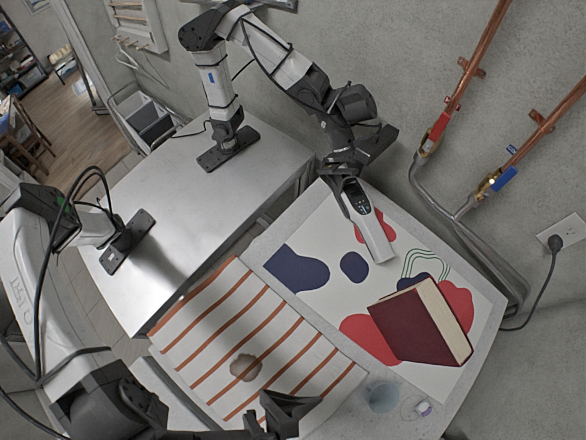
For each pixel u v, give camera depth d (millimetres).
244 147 714
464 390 388
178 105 1318
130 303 505
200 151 716
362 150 409
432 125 423
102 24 1014
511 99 260
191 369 430
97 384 119
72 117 2357
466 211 452
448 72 320
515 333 476
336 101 424
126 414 119
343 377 429
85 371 122
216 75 459
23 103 2848
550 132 232
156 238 586
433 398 390
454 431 406
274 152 711
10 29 2036
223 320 485
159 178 671
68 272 1446
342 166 672
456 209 513
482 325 458
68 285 1400
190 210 624
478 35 234
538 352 349
